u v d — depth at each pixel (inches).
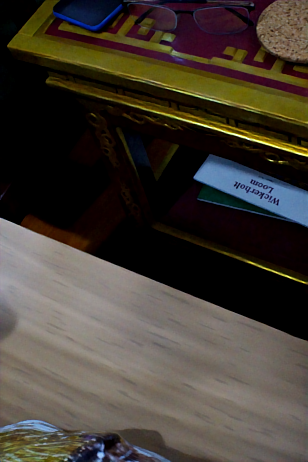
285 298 41.94
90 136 52.62
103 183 49.83
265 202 40.04
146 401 13.18
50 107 37.85
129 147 35.38
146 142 51.10
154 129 31.46
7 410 13.67
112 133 33.75
